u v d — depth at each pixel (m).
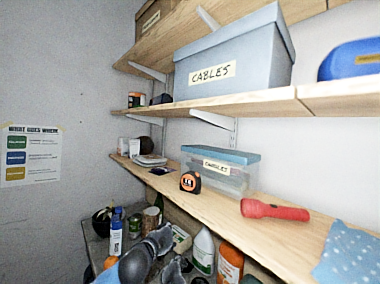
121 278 0.307
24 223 0.742
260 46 0.297
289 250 0.270
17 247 0.732
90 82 0.885
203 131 0.765
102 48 0.913
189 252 0.729
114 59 0.965
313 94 0.209
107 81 0.947
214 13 0.449
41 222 0.785
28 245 0.758
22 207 0.732
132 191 1.127
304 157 0.455
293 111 0.353
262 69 0.294
